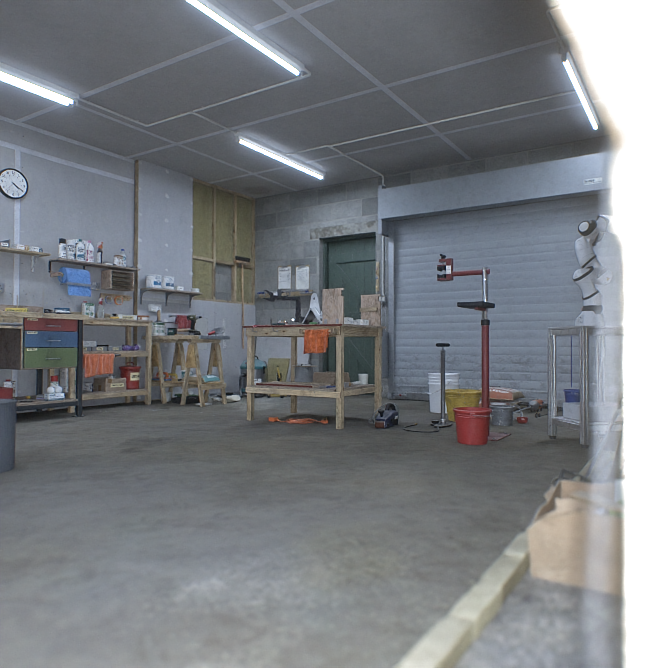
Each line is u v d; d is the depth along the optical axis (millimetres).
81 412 5020
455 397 4686
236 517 2082
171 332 6553
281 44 3915
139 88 4591
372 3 3443
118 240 6183
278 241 7778
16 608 1359
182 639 1218
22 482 2603
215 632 1248
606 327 406
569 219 5730
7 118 5191
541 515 1614
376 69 4266
